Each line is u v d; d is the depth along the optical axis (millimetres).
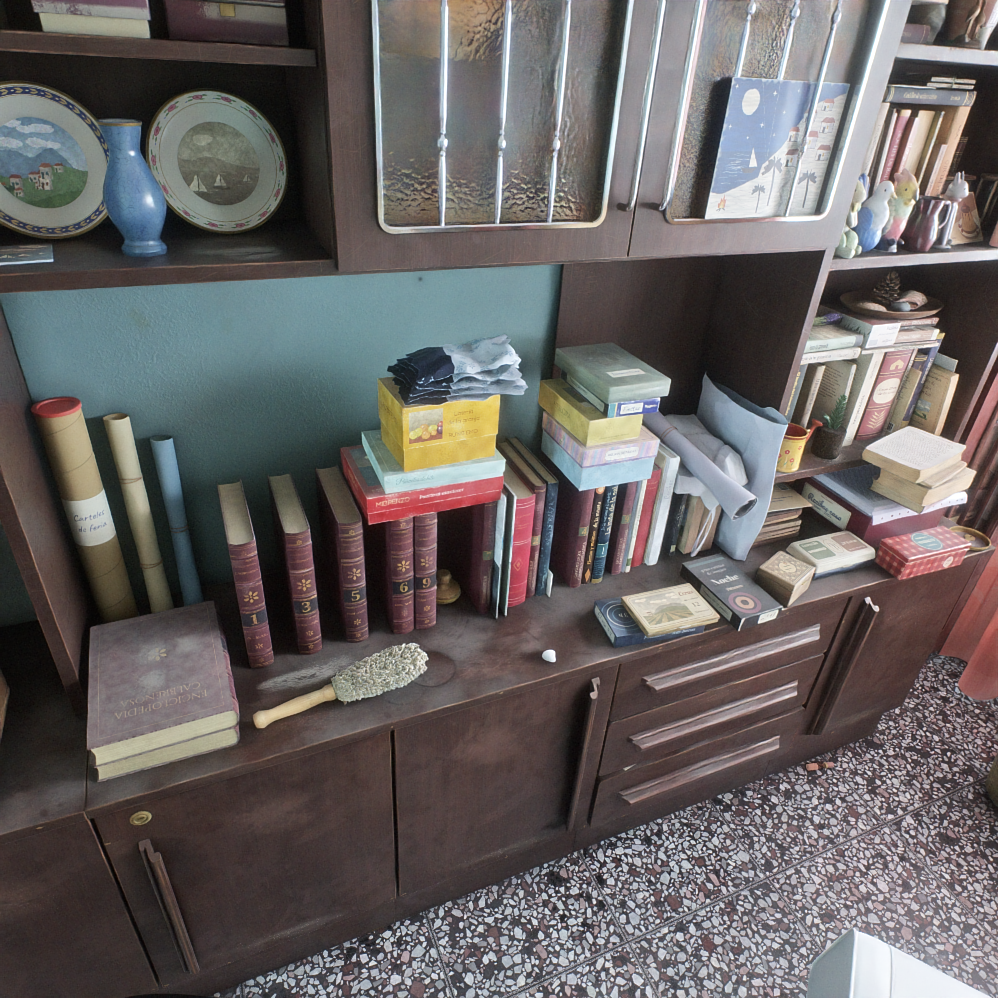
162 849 1129
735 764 1703
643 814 1801
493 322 1389
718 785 1886
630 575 1543
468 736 1293
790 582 1459
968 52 1175
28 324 1079
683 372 1627
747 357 1491
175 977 1315
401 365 1209
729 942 1597
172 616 1234
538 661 1308
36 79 927
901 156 1374
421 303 1311
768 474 1482
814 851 1796
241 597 1166
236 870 1227
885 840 1833
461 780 1354
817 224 1207
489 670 1283
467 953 1547
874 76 1102
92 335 1122
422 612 1341
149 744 1044
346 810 1263
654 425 1532
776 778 1975
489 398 1155
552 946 1569
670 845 1788
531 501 1313
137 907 1176
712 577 1500
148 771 1069
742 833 1827
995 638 2133
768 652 1518
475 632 1364
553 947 1568
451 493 1211
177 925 1197
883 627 1721
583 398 1330
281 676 1243
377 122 853
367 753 1206
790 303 1362
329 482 1291
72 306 1090
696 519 1577
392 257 950
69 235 944
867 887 1724
